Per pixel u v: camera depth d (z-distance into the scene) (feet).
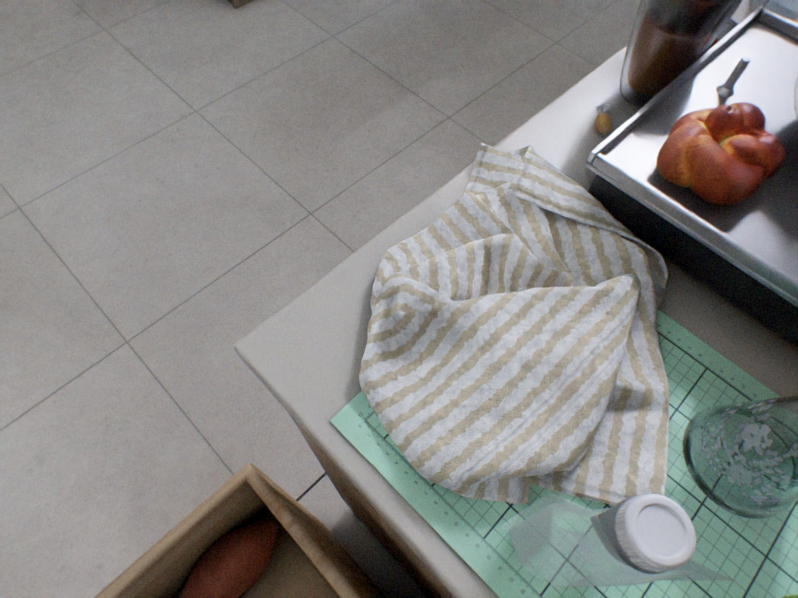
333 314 1.439
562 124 1.839
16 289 4.420
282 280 4.543
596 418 1.219
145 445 3.813
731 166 1.329
